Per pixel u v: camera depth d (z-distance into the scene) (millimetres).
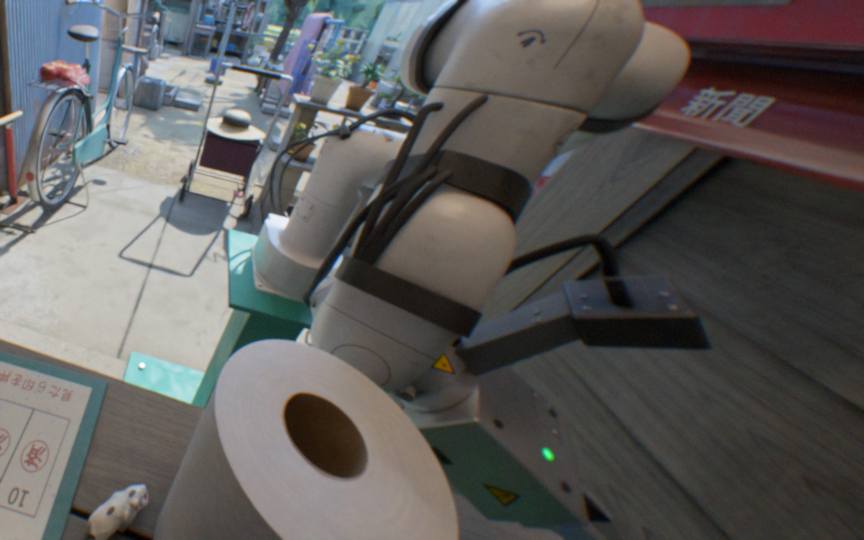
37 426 369
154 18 1909
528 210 638
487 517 260
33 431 364
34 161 1502
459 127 216
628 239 491
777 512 329
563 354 531
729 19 321
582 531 241
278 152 2106
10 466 335
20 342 1222
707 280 410
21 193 2042
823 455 316
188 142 3278
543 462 237
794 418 335
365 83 1920
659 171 471
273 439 180
